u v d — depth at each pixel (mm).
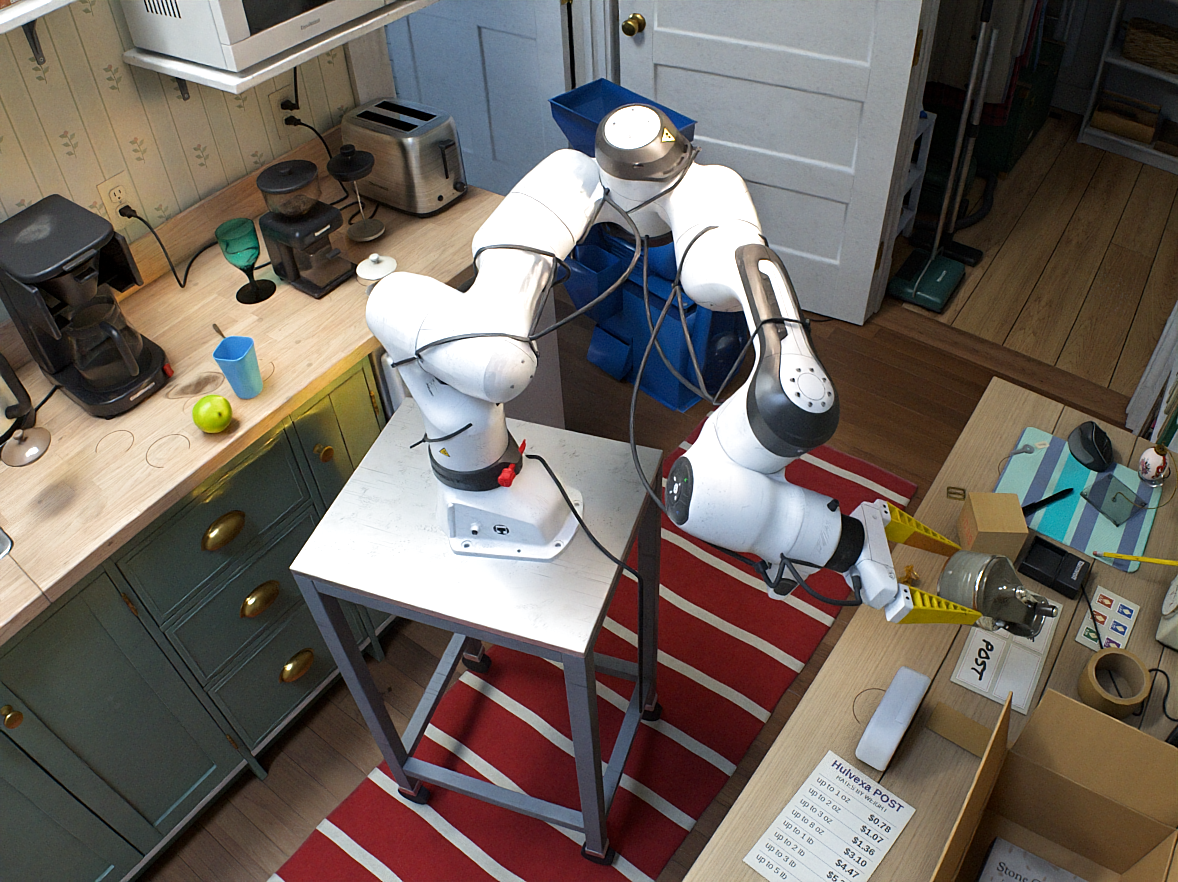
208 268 1832
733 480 901
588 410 2779
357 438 1768
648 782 1926
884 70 2389
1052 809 1018
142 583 1446
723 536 906
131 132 1665
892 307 3084
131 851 1665
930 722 1197
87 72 1533
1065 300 3095
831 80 2486
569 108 2547
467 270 1789
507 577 1255
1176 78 3509
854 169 2642
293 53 1475
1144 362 2842
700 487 890
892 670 1261
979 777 875
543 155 3271
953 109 3664
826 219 2815
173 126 1738
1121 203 3577
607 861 1769
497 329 1033
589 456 1414
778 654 2137
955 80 3149
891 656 1278
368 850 1833
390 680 2137
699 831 1845
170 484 1391
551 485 1280
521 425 1470
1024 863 1014
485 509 1243
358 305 1706
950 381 2808
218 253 1872
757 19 2476
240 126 1874
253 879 1791
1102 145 3922
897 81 2393
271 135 1952
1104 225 3452
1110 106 3975
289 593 1782
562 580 1248
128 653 1476
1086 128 3917
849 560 941
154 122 1698
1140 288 3140
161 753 1651
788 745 1190
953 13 2994
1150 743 886
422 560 1282
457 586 1248
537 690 2100
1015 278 3197
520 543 1283
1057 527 1423
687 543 2393
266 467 1589
